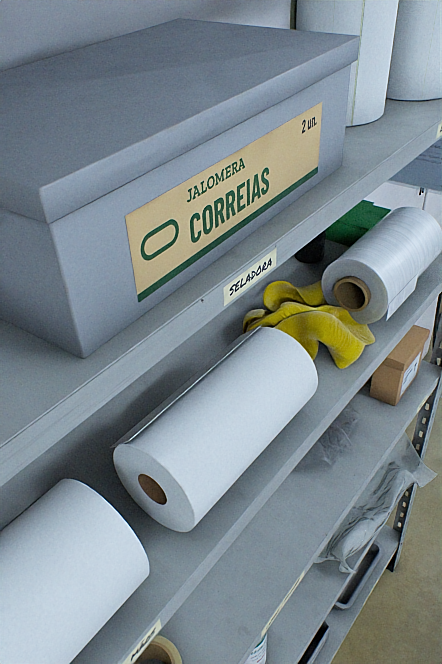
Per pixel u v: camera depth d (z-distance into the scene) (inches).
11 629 19.46
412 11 30.17
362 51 27.85
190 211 18.13
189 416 26.37
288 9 38.94
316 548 41.24
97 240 15.29
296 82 20.38
